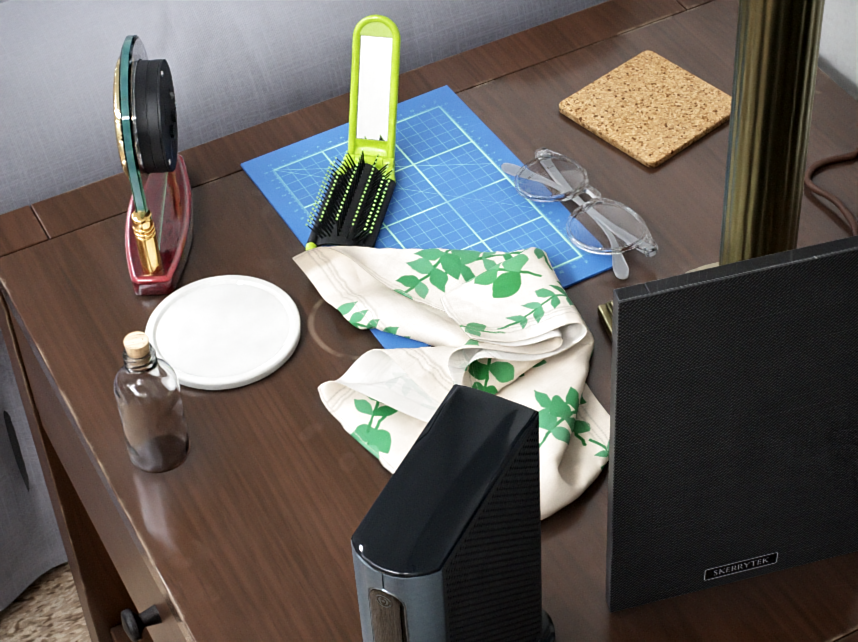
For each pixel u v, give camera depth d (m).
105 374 1.258
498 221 1.345
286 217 1.359
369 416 1.210
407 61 1.593
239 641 1.096
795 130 1.073
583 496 1.162
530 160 1.395
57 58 1.506
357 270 1.308
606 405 1.215
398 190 1.375
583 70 1.470
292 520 1.160
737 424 1.012
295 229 1.350
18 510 1.773
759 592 1.103
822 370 1.000
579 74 1.467
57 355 1.273
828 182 1.361
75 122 1.496
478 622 0.955
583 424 1.200
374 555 0.882
